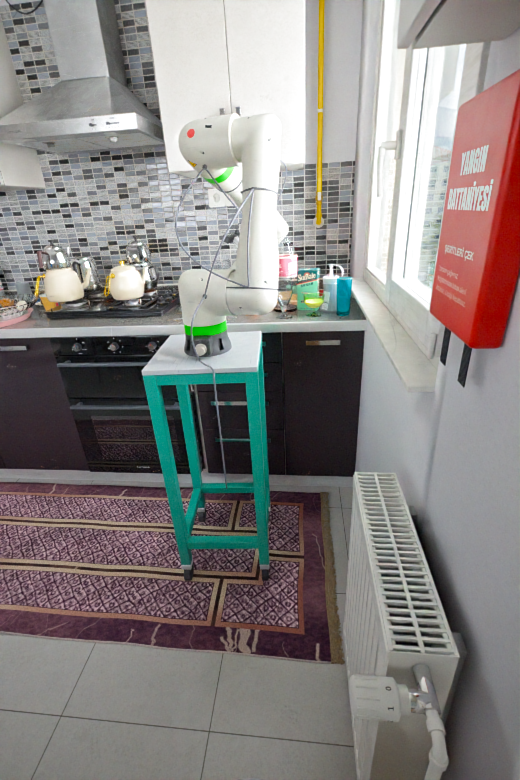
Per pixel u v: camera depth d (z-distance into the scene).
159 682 1.190
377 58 1.418
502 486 0.483
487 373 0.521
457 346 0.622
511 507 0.463
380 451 1.246
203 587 1.474
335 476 1.936
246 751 1.027
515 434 0.453
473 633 0.568
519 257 0.430
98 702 1.150
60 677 1.218
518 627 0.449
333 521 1.749
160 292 2.043
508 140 0.389
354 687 0.512
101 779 0.992
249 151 0.995
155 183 1.942
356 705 0.501
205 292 1.074
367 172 1.611
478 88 0.570
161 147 1.869
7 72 1.745
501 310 0.456
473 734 0.569
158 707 1.130
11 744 1.069
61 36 1.557
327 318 1.553
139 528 1.768
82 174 1.959
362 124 1.587
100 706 1.140
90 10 1.511
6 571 1.592
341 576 1.490
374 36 1.419
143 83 1.763
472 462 0.569
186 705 1.130
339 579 1.479
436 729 0.477
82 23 1.532
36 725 1.106
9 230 2.124
